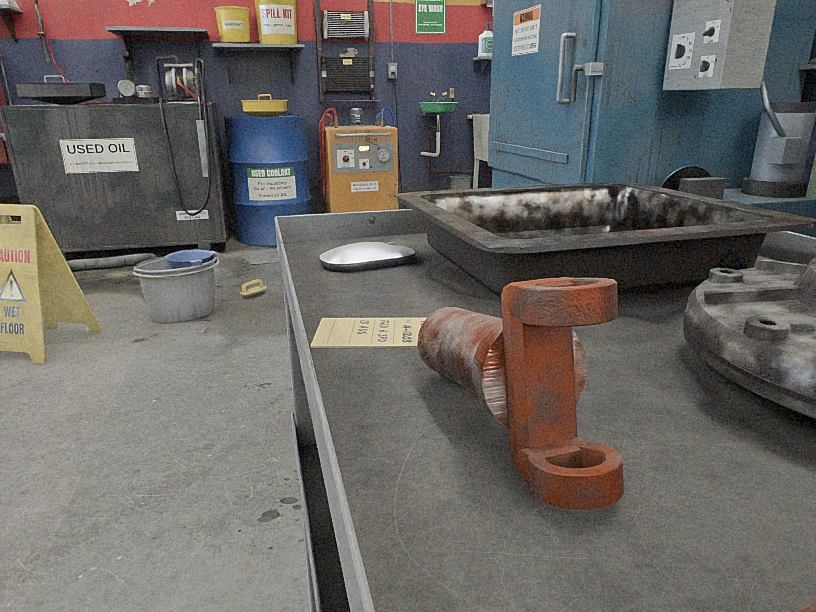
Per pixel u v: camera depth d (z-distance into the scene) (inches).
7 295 94.03
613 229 30.74
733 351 13.14
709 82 84.56
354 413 13.89
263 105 155.06
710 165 102.56
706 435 12.84
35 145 140.32
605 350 17.16
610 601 8.66
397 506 10.72
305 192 169.50
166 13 163.44
